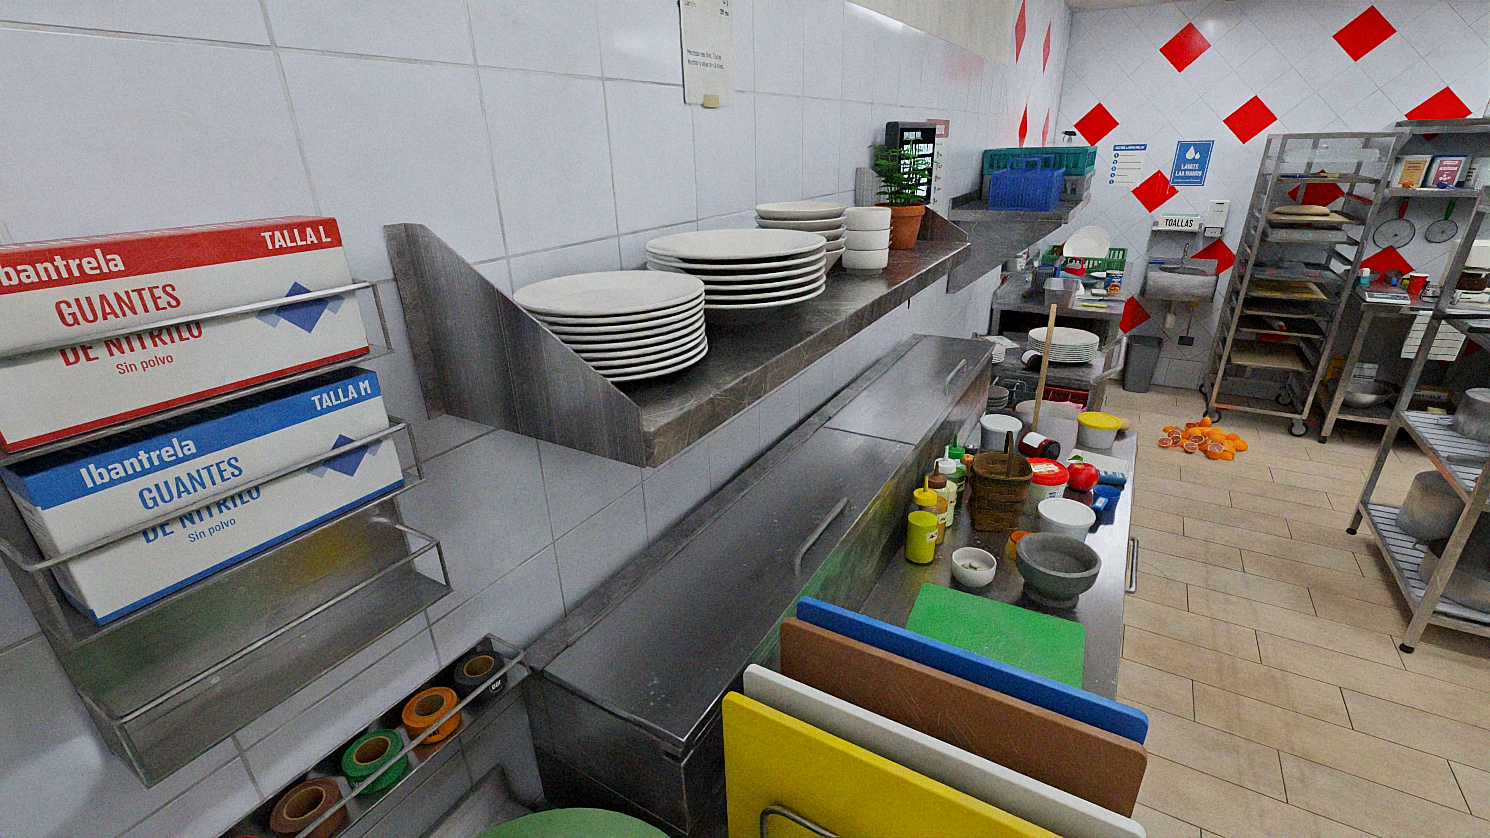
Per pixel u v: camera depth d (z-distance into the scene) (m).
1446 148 3.678
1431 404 3.794
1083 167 2.600
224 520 0.510
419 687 0.774
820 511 1.183
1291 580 2.704
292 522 0.554
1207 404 4.129
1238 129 4.100
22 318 0.397
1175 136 4.270
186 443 0.480
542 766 0.937
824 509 1.189
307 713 0.668
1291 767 1.915
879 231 1.187
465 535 0.800
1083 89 4.432
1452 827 1.740
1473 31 3.481
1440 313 2.554
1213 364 4.604
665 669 0.837
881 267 1.220
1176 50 4.119
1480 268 3.506
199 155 0.512
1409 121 3.588
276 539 0.546
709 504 1.220
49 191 0.446
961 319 3.032
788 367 0.808
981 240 2.550
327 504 0.577
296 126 0.566
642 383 0.701
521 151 0.770
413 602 0.683
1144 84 4.258
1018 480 1.437
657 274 0.802
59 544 0.429
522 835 0.617
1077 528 1.410
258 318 0.506
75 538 0.436
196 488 0.490
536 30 0.758
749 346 0.818
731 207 1.182
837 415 1.592
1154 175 4.399
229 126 0.525
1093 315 3.394
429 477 0.742
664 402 0.648
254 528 0.530
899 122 1.639
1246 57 3.966
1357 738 2.000
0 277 0.386
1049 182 2.377
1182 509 3.230
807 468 1.339
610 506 1.035
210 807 0.604
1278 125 3.999
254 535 0.530
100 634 0.451
